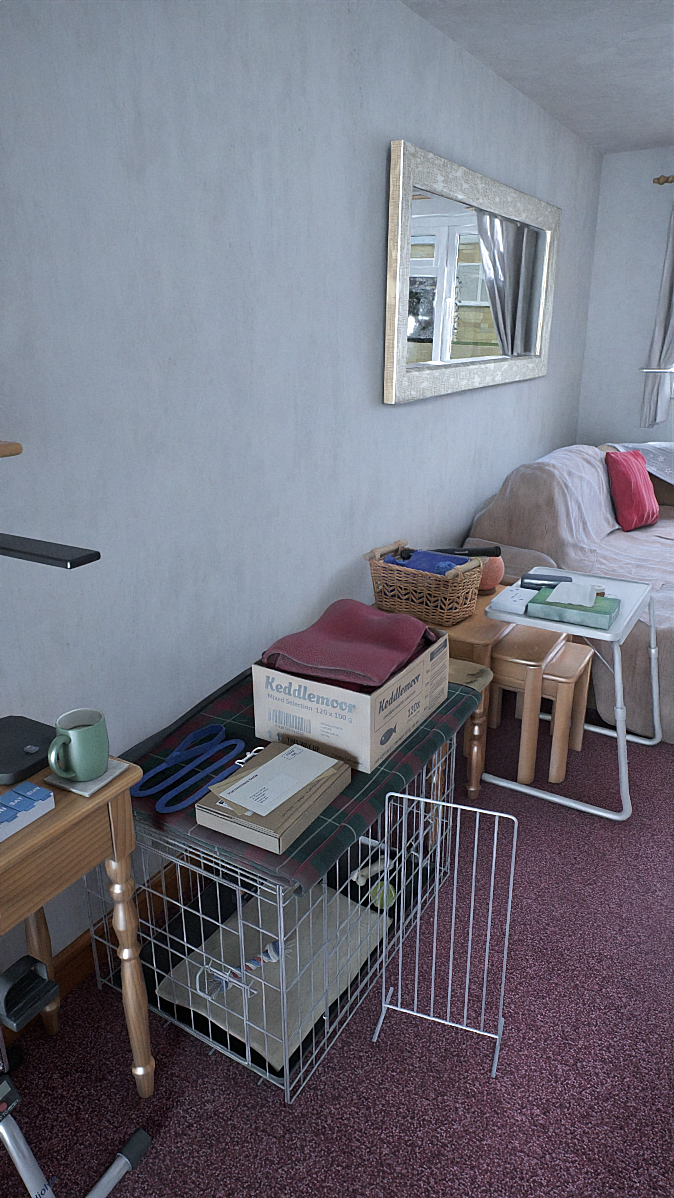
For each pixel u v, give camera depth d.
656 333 4.221
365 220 2.258
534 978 1.729
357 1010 1.652
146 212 1.549
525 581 2.475
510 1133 1.398
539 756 2.622
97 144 1.423
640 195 4.201
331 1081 1.496
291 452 2.127
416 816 2.305
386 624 1.713
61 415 1.453
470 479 3.325
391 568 2.471
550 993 1.690
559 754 2.435
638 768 2.546
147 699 1.788
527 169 3.302
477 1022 1.621
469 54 2.657
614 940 1.835
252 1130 1.406
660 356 4.270
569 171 3.790
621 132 3.760
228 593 1.987
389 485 2.672
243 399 1.910
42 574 1.475
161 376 1.658
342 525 2.437
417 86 2.389
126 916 1.320
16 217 1.308
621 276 4.362
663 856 2.124
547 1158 1.355
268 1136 1.395
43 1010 1.568
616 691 2.158
